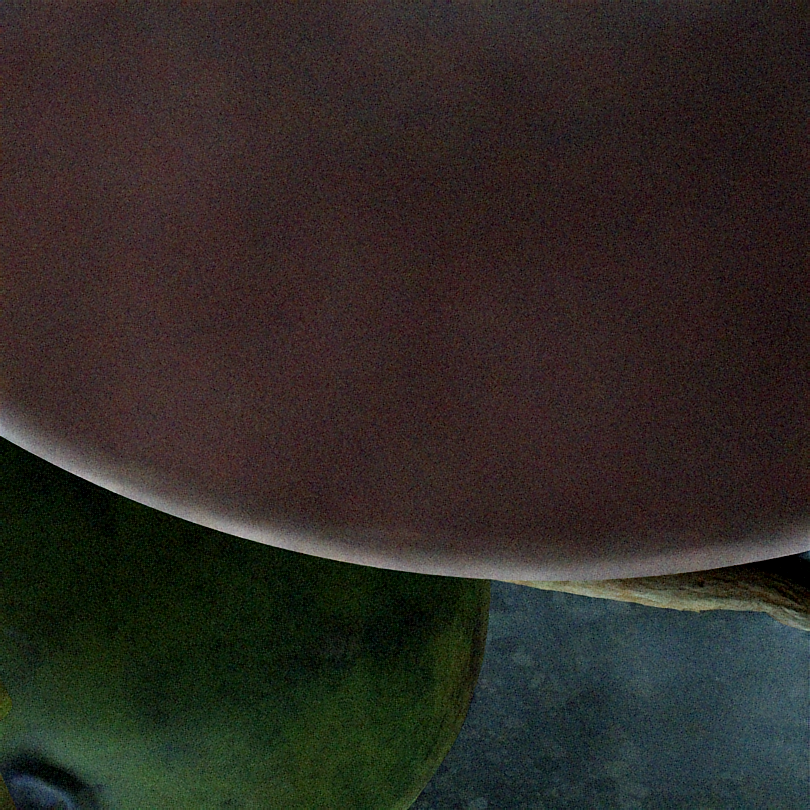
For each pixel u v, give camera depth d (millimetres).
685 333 159
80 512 168
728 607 215
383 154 175
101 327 166
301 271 173
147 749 169
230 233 174
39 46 175
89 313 166
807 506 138
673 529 144
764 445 146
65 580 167
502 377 163
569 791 250
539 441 157
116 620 167
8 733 173
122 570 167
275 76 175
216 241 174
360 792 180
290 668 169
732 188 163
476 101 171
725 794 242
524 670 239
